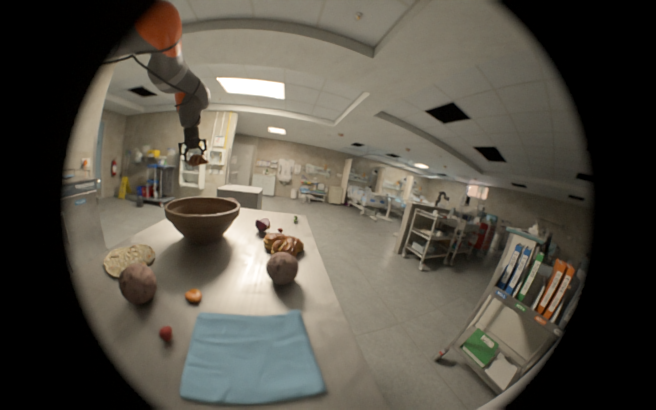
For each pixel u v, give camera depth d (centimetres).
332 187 635.2
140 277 14.3
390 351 80.1
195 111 43.7
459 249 242.8
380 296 144.3
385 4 50.7
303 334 21.7
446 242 251.5
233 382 10.6
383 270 198.3
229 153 306.3
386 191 764.8
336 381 14.5
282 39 90.4
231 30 69.2
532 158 142.4
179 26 11.7
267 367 14.6
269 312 26.0
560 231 158.9
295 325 23.2
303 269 43.8
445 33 50.5
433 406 32.5
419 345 82.6
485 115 131.8
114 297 10.0
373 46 100.2
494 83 75.4
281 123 363.2
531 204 284.0
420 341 86.3
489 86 83.5
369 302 134.2
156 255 27.8
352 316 114.6
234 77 167.3
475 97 112.0
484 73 72.7
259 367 14.2
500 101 91.7
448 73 89.0
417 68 100.3
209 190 309.9
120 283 10.7
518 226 331.8
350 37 94.1
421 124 244.2
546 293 22.8
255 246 50.8
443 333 90.5
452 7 28.0
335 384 14.0
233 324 20.1
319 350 19.8
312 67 134.0
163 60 16.1
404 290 156.4
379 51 94.2
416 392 45.4
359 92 195.1
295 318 24.7
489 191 472.0
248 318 22.4
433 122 219.6
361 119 266.8
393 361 71.4
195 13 41.5
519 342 34.9
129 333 7.4
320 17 73.1
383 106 197.4
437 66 87.1
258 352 16.7
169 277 23.8
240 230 60.4
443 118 193.0
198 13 43.1
